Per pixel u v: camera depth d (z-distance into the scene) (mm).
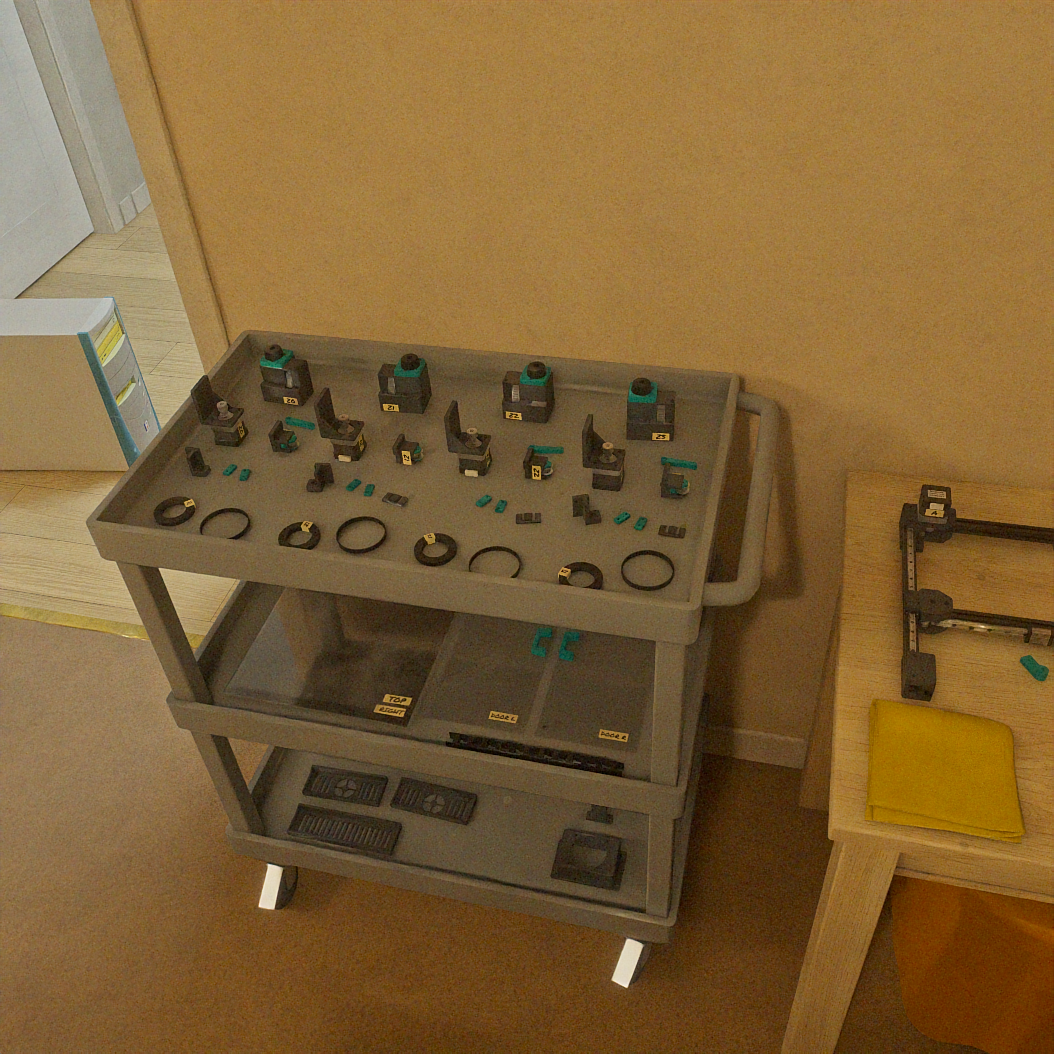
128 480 1329
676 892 1600
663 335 1464
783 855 1877
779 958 1739
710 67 1213
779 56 1187
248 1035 1694
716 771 2016
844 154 1241
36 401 2673
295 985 1751
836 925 1250
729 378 1423
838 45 1165
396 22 1267
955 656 1246
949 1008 1566
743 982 1713
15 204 3494
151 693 2239
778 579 1714
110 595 2469
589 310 1466
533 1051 1651
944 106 1179
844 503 1469
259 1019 1712
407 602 1213
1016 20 1107
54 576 2529
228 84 1374
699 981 1718
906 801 1092
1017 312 1317
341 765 1857
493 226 1416
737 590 1133
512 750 1431
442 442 1415
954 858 1074
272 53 1331
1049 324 1317
